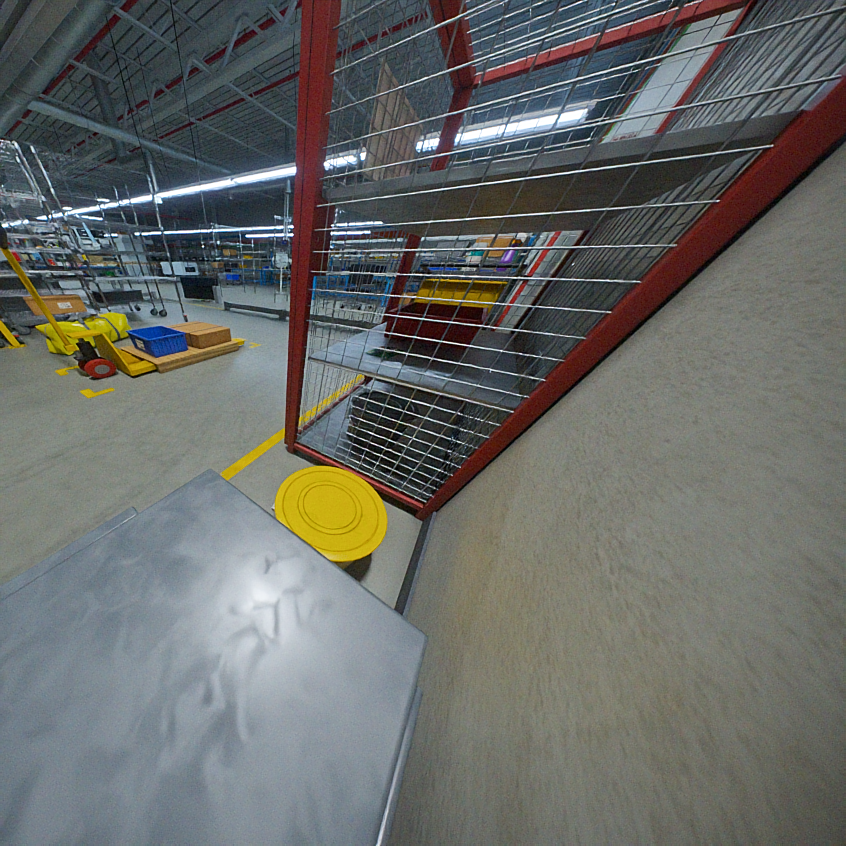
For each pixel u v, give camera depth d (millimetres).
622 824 122
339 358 722
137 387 1598
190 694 197
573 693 171
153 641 224
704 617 135
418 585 545
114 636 226
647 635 152
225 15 3479
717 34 754
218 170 5996
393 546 714
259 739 179
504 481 438
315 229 512
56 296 2506
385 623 238
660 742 125
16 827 149
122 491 869
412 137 723
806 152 215
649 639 150
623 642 161
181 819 152
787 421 147
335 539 508
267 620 238
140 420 1264
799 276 183
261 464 999
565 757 156
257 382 1697
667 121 627
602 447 270
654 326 299
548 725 174
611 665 160
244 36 3989
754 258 225
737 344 197
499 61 4760
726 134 242
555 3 3661
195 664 211
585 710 160
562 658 190
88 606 246
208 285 5085
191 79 5373
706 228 259
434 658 342
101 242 9323
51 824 150
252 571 276
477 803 189
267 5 3286
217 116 6722
